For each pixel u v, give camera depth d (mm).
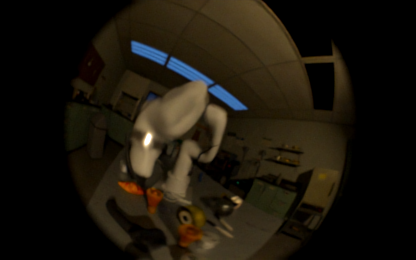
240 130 3601
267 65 1182
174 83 3025
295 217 984
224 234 241
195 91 231
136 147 164
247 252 127
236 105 3004
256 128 3090
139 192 292
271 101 2017
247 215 431
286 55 801
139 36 1016
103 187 160
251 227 303
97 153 969
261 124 2986
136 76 2439
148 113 175
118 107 2543
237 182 2366
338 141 797
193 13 638
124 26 587
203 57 1570
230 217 393
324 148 1142
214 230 264
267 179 1722
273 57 975
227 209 384
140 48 1418
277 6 222
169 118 164
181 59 1768
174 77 2632
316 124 1488
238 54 1242
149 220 191
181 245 132
